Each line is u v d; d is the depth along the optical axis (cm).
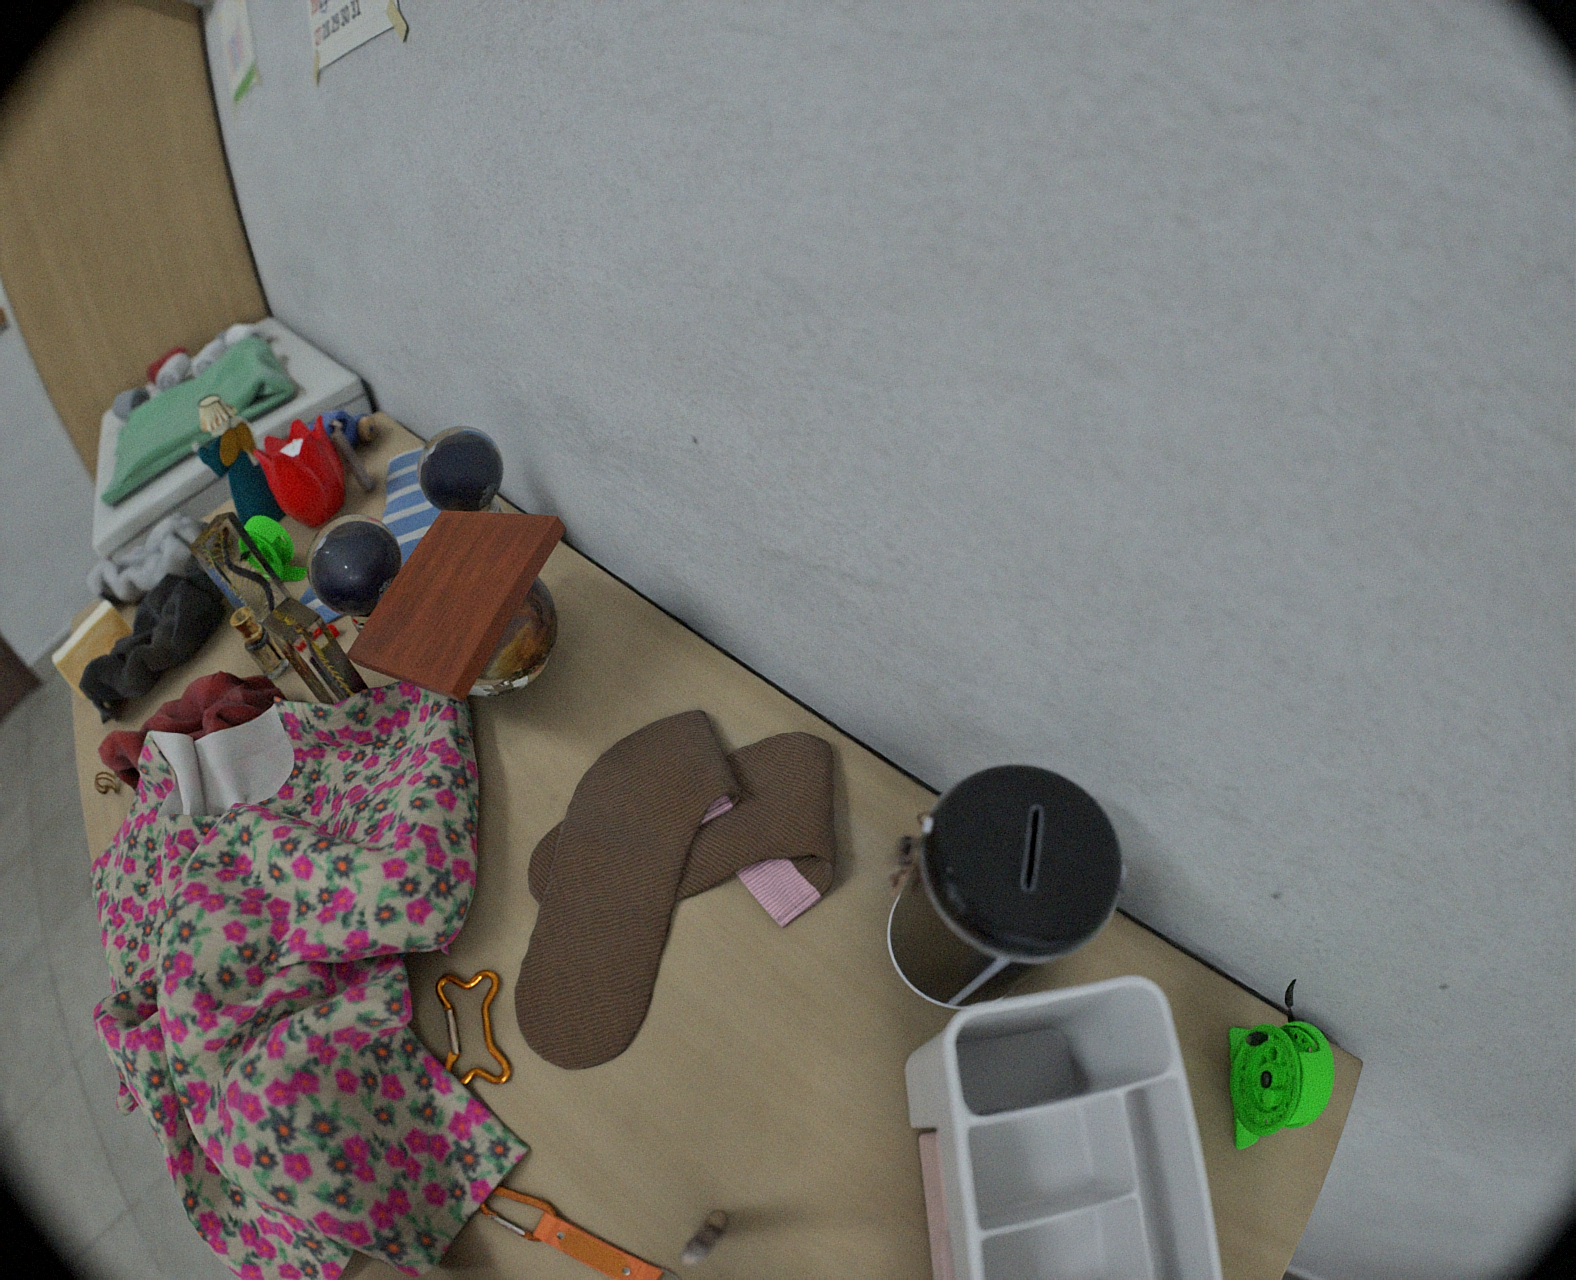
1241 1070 25.6
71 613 143.1
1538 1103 16.7
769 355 29.5
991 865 23.9
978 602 30.2
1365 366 13.7
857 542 33.3
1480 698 15.2
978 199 18.8
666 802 37.5
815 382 28.7
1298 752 22.3
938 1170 21.7
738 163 23.5
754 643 46.2
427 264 46.1
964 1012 21.5
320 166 50.2
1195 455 19.3
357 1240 16.5
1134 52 12.5
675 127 24.0
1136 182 15.2
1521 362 9.8
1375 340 13.0
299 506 52.8
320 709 35.7
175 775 32.0
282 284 87.7
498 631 34.9
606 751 40.7
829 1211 23.4
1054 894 23.0
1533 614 12.6
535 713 42.7
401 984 25.6
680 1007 30.4
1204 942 32.4
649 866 34.8
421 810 32.2
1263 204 13.1
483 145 32.3
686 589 48.1
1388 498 15.1
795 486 33.9
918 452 27.4
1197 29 10.8
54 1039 67.7
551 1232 21.3
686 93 22.4
